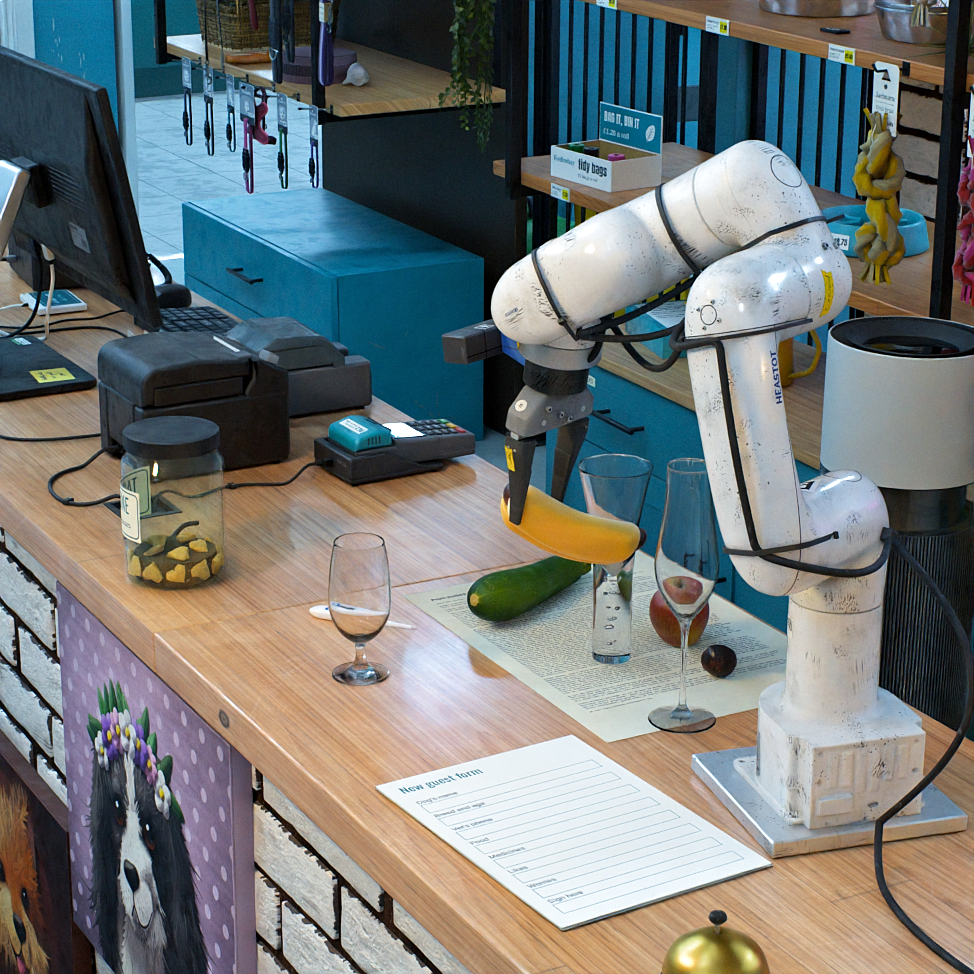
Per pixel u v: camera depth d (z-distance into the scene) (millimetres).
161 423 2639
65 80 3182
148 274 3192
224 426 2987
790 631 2098
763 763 2124
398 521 2844
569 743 2258
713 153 5175
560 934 1929
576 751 2241
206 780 2478
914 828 2083
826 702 2086
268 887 2434
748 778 2152
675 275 2100
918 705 3584
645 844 2067
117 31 7810
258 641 2498
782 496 1954
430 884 2008
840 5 4255
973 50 3840
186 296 3753
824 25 4180
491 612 2507
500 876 2012
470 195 6258
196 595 2619
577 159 4837
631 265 2067
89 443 3120
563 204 7321
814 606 2066
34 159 3340
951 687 3603
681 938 1837
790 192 2018
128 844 2734
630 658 2457
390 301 6009
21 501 2907
